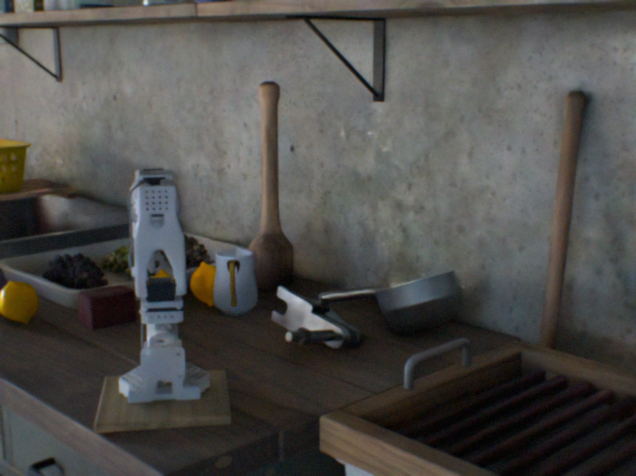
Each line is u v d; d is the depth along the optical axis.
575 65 1.236
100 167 2.206
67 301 1.481
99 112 2.172
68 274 1.583
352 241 1.602
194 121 1.896
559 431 1.157
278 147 1.712
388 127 1.501
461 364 1.117
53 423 1.083
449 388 1.070
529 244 1.331
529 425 1.189
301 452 1.051
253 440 0.998
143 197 1.147
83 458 1.101
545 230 1.308
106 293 1.398
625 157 1.201
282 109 1.688
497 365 1.136
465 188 1.403
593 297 1.266
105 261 1.719
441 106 1.414
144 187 1.150
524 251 1.339
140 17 1.562
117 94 2.102
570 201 1.235
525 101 1.302
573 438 0.962
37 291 1.555
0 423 1.276
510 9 1.128
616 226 1.225
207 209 1.907
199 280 1.487
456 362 1.245
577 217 1.267
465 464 0.848
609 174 1.222
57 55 2.272
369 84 1.481
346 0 1.202
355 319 1.438
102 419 1.024
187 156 1.933
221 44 1.793
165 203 1.151
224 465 0.971
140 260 1.130
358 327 1.397
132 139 2.082
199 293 1.491
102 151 2.188
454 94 1.392
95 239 1.864
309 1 1.253
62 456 1.143
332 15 1.363
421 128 1.450
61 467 1.150
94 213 2.008
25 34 2.392
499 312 1.389
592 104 1.225
